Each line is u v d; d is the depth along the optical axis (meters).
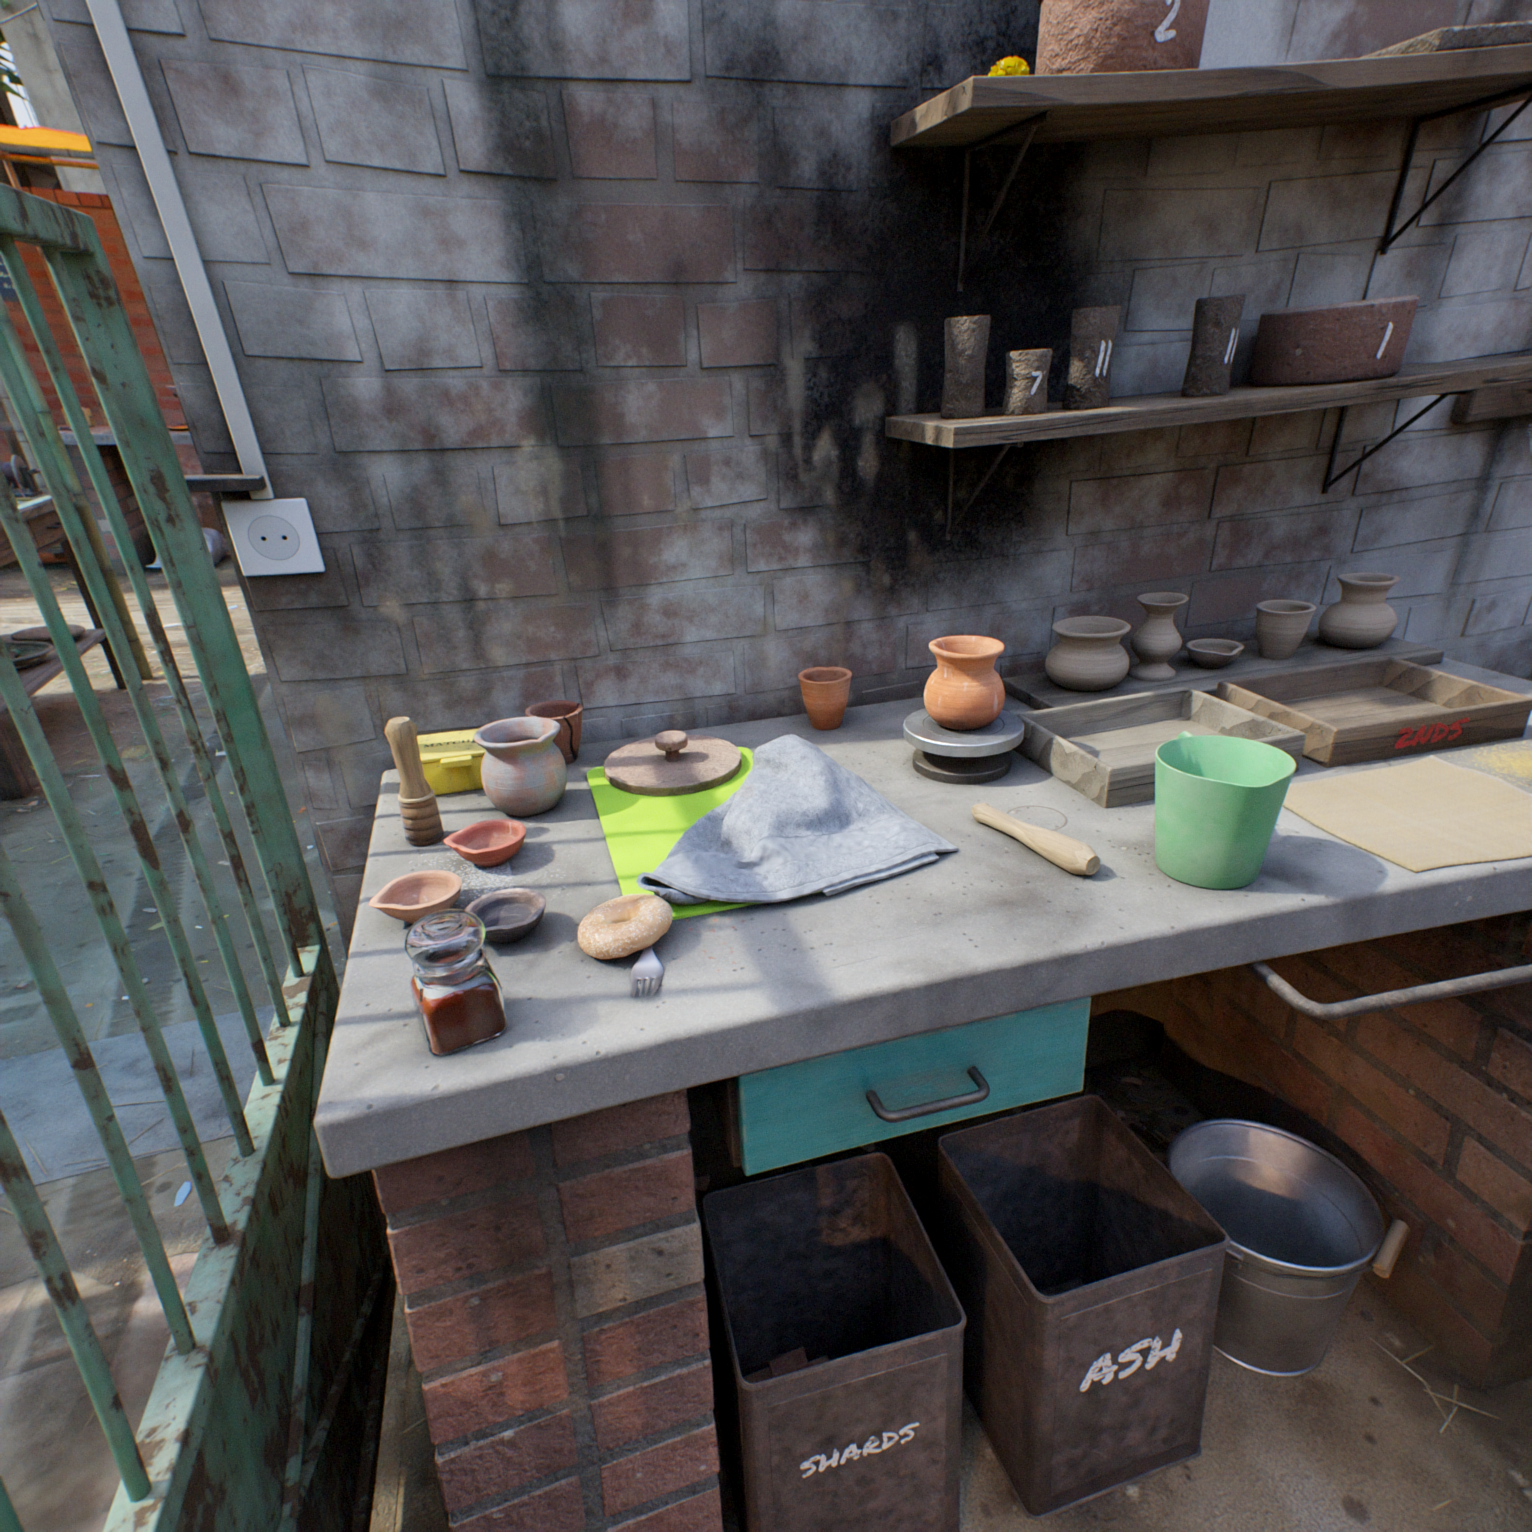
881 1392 1.098
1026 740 1.255
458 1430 0.916
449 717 1.327
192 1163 0.859
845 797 1.081
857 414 1.324
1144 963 0.901
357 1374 1.298
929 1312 1.224
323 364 1.140
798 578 1.393
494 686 1.328
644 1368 0.959
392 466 1.196
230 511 1.159
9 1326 1.604
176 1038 2.189
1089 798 1.146
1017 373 1.221
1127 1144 1.350
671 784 1.187
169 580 1.047
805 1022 0.815
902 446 1.359
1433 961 1.334
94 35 1.005
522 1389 0.922
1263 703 1.281
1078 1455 1.246
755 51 1.143
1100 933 0.891
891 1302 1.396
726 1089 0.867
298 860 1.276
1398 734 1.208
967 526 1.434
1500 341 1.573
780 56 1.154
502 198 1.129
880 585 1.430
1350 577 1.550
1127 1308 1.169
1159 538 1.540
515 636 1.312
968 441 1.168
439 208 1.114
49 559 7.163
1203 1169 1.534
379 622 1.256
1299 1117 1.618
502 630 1.304
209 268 1.084
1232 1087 1.754
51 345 0.871
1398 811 1.087
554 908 0.965
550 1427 0.952
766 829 0.996
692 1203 0.899
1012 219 1.289
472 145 1.102
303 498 1.177
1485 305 1.541
